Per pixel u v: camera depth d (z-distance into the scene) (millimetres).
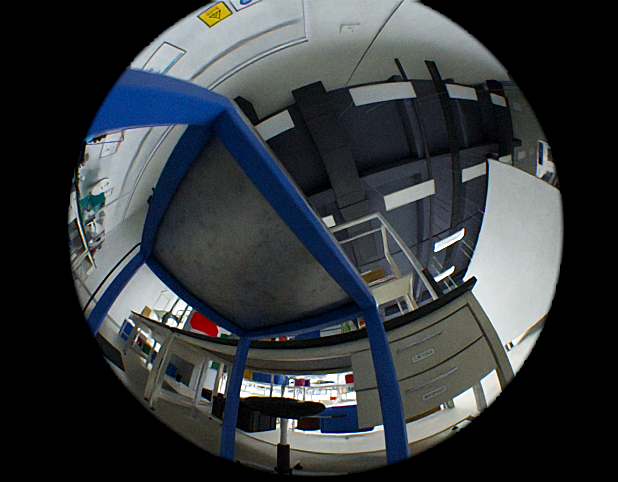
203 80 891
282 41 821
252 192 157
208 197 157
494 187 737
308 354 391
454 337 232
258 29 496
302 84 2362
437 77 1513
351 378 803
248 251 198
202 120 80
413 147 3763
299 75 1905
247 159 117
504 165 518
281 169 146
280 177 132
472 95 1134
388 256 1441
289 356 400
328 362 582
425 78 2475
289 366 671
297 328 281
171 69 389
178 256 208
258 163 119
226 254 202
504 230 699
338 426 403
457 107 2582
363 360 320
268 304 265
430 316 330
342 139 3169
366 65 1890
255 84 1667
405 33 616
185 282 249
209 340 504
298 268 213
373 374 270
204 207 163
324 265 178
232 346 477
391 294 1006
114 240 1650
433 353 235
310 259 205
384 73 2357
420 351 263
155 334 601
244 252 199
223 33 358
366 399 209
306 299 254
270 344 433
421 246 5682
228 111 93
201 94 58
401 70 1656
